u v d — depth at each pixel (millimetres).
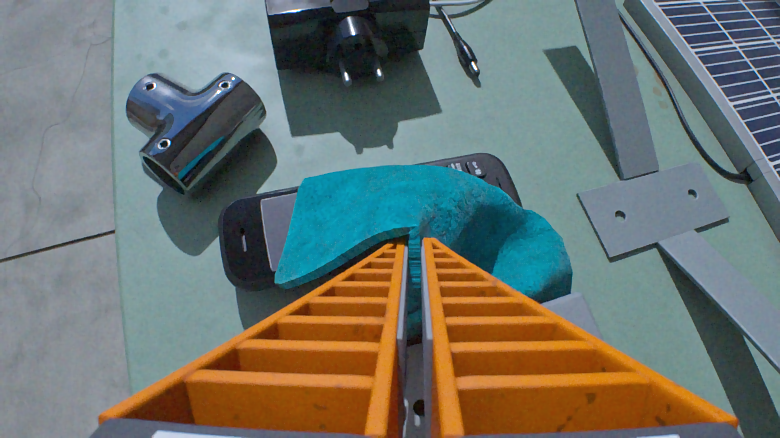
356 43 271
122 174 262
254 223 228
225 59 305
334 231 189
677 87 328
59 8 1332
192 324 229
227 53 307
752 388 235
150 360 220
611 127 283
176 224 252
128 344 222
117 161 266
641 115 287
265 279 217
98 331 932
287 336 90
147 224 250
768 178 278
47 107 1165
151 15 319
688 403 56
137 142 272
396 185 187
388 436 56
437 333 82
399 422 87
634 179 285
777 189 275
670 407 59
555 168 287
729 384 235
